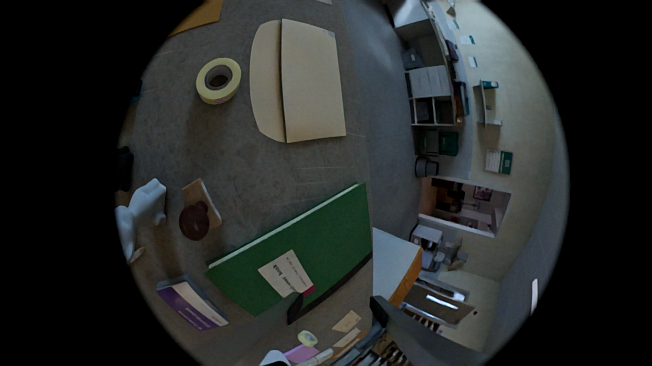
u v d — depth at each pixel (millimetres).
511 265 1384
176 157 87
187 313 67
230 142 133
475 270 2245
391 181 1987
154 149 61
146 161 54
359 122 270
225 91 100
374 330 1915
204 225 79
